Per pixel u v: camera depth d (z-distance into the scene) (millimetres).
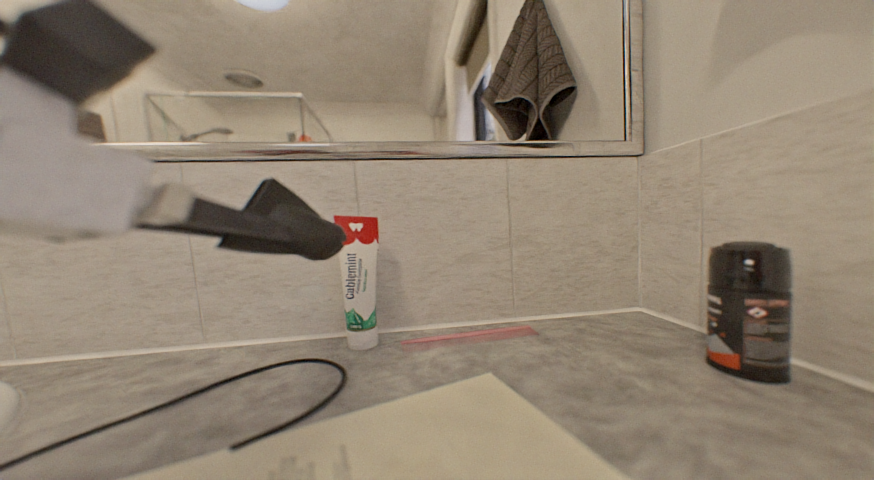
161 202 135
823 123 235
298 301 369
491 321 403
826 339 243
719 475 153
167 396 250
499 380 254
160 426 211
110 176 124
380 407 222
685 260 359
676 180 362
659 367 265
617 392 229
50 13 99
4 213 101
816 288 247
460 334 358
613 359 283
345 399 235
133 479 165
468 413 211
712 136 317
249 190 352
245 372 281
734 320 241
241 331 363
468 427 196
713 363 260
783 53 261
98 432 207
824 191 237
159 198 135
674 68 361
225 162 346
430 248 386
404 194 376
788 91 260
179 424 212
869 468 153
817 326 248
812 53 244
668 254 381
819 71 241
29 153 106
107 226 122
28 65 115
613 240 419
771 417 194
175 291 349
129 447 191
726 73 307
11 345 332
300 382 264
